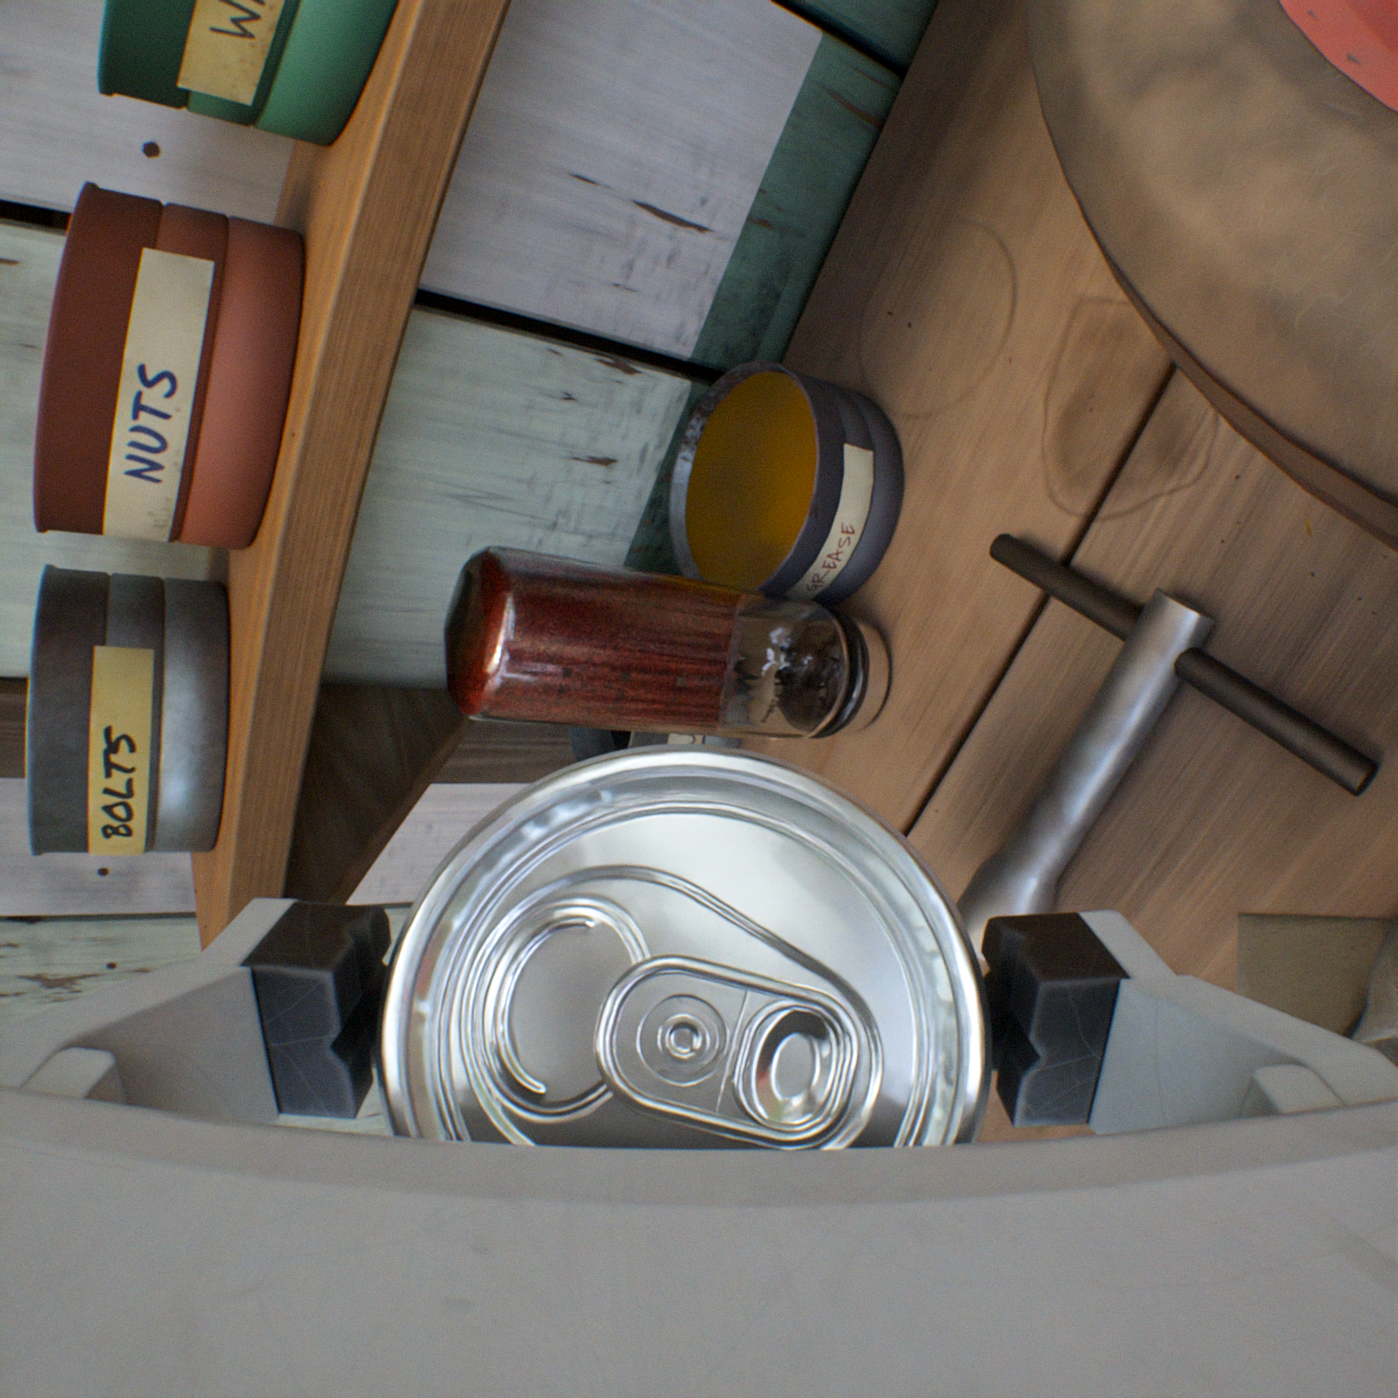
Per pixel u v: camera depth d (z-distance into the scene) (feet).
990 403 1.145
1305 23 0.504
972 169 1.175
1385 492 0.482
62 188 0.909
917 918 0.290
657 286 1.365
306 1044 0.274
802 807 0.302
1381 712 0.756
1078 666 1.028
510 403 1.366
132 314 0.652
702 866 0.297
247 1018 0.265
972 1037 0.265
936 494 1.213
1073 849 0.966
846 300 1.371
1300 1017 0.789
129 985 0.245
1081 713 1.022
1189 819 0.907
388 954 1.933
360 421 0.714
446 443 1.354
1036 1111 0.287
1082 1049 0.281
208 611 0.942
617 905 0.293
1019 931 0.308
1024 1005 0.287
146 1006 0.234
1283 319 0.501
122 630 0.869
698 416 1.399
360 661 1.497
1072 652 1.035
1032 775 1.070
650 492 1.581
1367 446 0.479
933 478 1.219
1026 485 1.097
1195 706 0.910
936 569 1.208
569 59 1.106
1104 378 1.011
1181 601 0.876
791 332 1.524
